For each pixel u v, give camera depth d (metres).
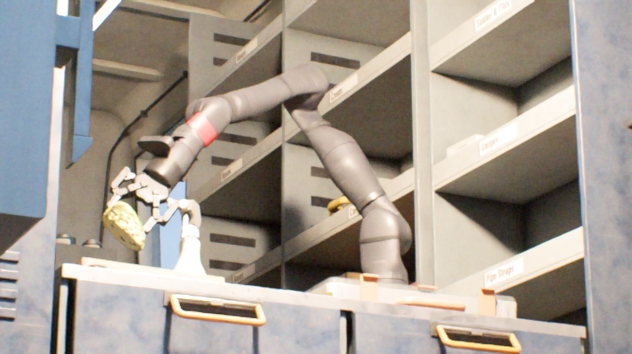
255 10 5.269
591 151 3.052
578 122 3.067
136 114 6.424
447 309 2.905
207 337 2.553
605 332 2.942
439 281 3.485
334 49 4.483
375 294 2.882
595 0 3.170
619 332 2.956
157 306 2.528
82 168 6.398
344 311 2.705
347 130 4.233
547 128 3.164
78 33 1.328
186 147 3.279
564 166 3.386
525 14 3.341
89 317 2.471
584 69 3.104
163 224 3.211
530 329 2.861
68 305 2.679
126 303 2.506
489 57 3.562
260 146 4.468
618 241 3.018
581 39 3.123
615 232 3.021
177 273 2.728
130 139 6.524
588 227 2.995
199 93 4.973
